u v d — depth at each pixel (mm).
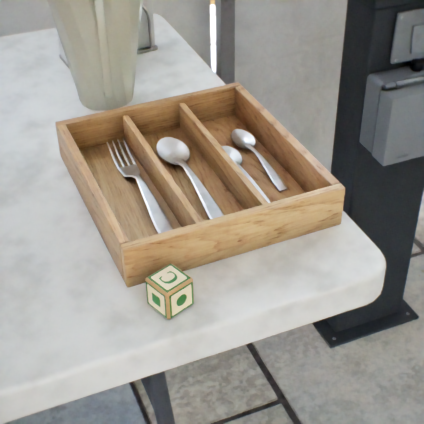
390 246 1603
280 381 1604
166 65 1141
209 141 881
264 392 1580
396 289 1699
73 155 847
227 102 985
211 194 855
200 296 731
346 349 1675
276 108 1823
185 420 1525
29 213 843
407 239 1613
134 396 1576
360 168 1433
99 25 889
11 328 699
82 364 664
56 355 672
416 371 1622
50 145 959
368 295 766
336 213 806
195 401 1563
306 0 1686
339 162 1482
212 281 748
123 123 934
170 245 733
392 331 1717
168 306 694
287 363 1644
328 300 744
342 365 1638
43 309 719
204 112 979
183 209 782
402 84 1284
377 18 1248
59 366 661
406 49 1299
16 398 648
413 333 1712
